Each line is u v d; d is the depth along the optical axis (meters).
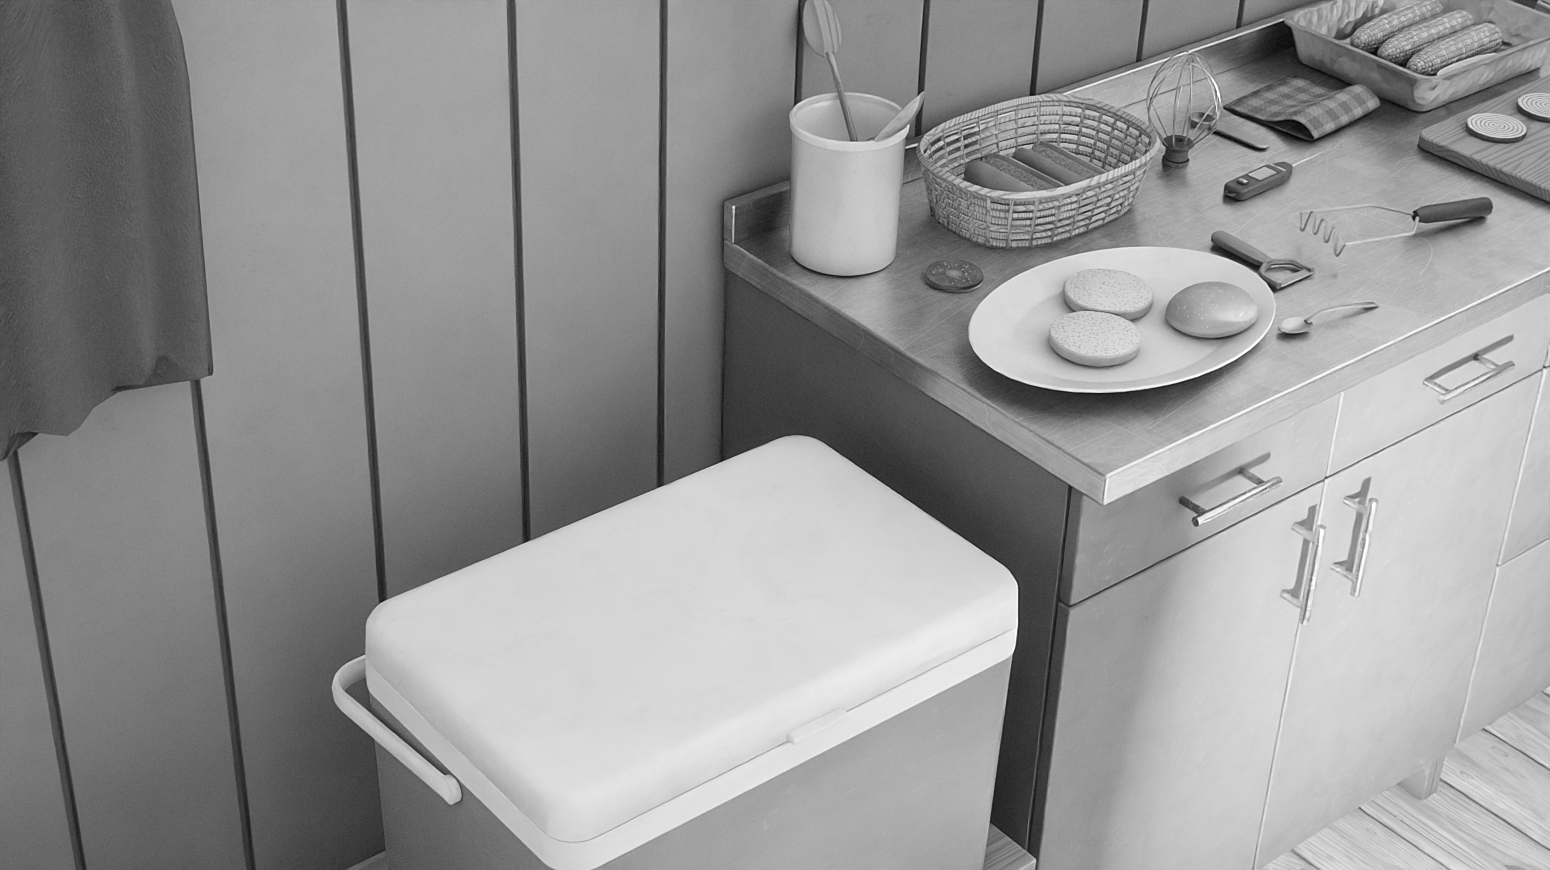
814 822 2.382
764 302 2.809
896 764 2.428
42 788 2.543
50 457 2.366
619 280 2.755
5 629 2.422
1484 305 2.748
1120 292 2.678
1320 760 3.070
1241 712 2.879
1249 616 2.789
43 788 2.543
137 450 2.429
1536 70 3.308
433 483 2.709
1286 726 2.969
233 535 2.557
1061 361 2.580
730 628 2.357
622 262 2.745
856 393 2.719
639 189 2.712
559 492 2.845
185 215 2.270
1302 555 2.806
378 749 2.432
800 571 2.442
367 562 2.698
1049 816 2.699
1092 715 2.662
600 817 2.161
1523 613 3.267
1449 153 3.049
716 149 2.762
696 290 2.842
